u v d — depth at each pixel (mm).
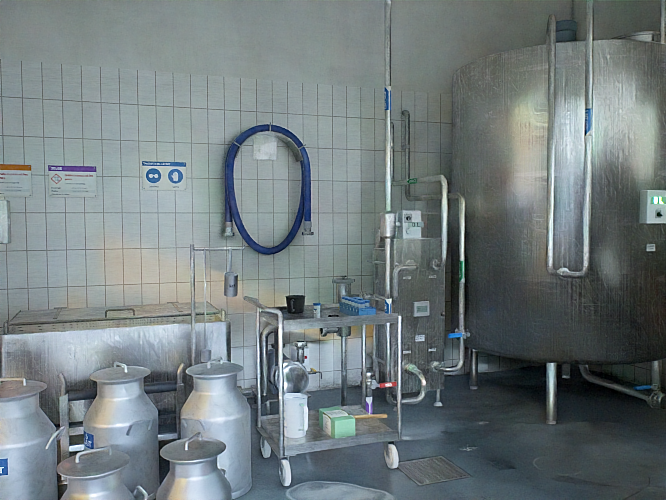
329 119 4785
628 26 4981
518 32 5365
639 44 3721
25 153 4050
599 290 3774
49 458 2684
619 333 3788
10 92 4004
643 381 4918
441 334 4392
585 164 3465
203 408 2916
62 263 4157
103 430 2809
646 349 3835
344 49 4804
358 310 3158
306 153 4569
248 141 4569
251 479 3099
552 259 3773
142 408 2909
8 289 4049
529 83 3851
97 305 4246
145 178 4319
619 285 3774
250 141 4574
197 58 4413
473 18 5200
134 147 4288
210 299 4519
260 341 3805
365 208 4924
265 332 3800
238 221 4434
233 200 4413
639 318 3809
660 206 3758
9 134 4012
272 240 4665
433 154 5121
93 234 4218
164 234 4384
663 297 3881
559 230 3807
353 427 3199
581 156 3752
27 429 2615
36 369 3209
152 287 4370
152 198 4345
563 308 3820
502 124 3977
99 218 4227
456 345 5277
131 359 3374
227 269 4554
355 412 3622
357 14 4830
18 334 3172
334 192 4825
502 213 4000
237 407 2970
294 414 3181
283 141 4657
